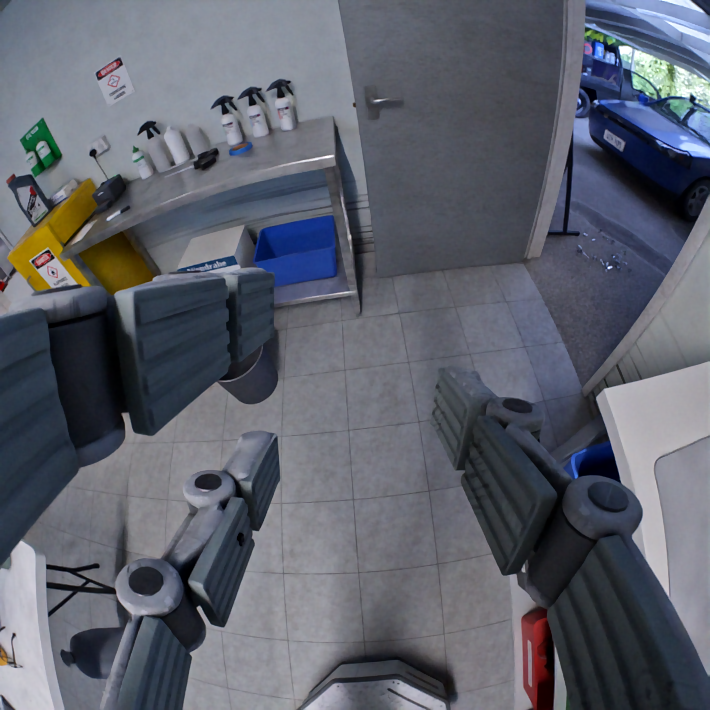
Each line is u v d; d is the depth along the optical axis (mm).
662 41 1571
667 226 1930
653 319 776
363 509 1202
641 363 869
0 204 1015
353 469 1295
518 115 1000
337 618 974
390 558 1085
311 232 1647
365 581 1047
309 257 1464
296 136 1104
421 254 1700
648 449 343
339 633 938
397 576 1043
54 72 566
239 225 1716
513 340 1511
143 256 1695
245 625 970
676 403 364
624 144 1989
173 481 1342
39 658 285
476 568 1012
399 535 1129
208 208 1581
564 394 1321
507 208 1447
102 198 1130
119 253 1535
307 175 1499
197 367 52
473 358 1489
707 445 306
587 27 1847
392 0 598
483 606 923
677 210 2009
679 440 332
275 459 107
